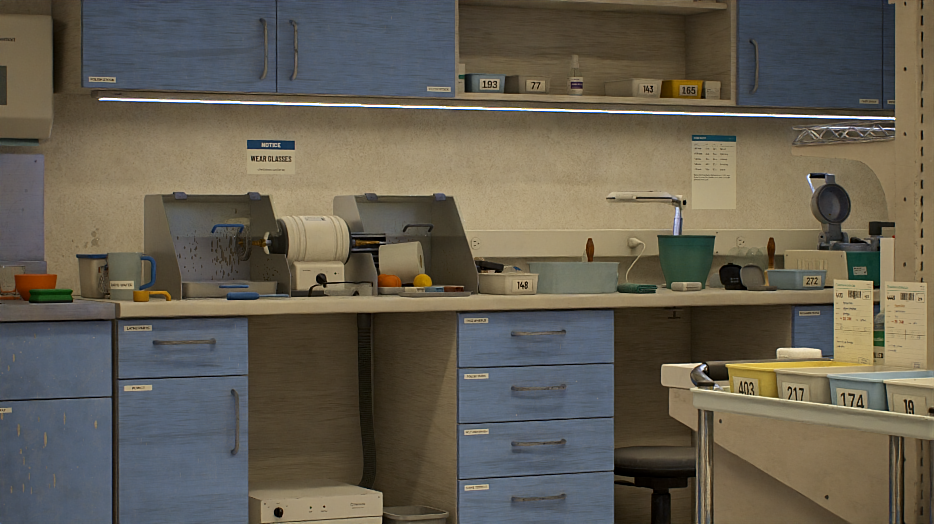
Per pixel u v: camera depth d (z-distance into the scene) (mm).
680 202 7131
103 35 6102
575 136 7108
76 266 6392
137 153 6469
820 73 7149
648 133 7227
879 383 2873
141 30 6150
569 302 6382
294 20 6349
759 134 7416
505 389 6322
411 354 6533
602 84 7122
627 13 7160
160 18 6173
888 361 3143
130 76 6137
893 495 3344
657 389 7218
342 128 6752
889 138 3566
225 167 6588
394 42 6487
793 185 7479
